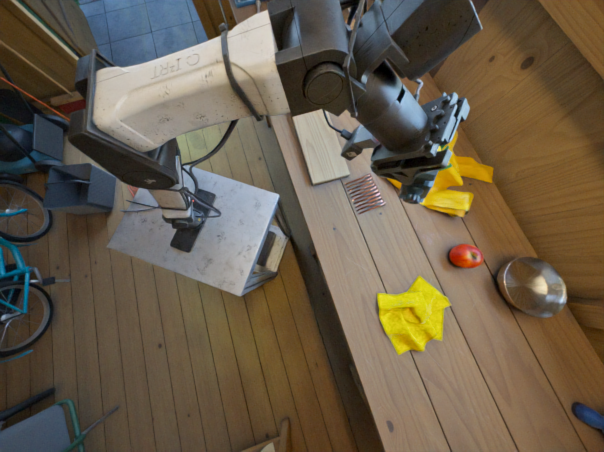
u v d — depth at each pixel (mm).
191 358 1295
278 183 1557
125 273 1421
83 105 1708
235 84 165
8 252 1466
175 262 591
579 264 513
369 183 608
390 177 324
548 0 405
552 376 492
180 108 186
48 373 1288
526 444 463
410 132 232
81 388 1267
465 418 476
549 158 503
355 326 523
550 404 480
